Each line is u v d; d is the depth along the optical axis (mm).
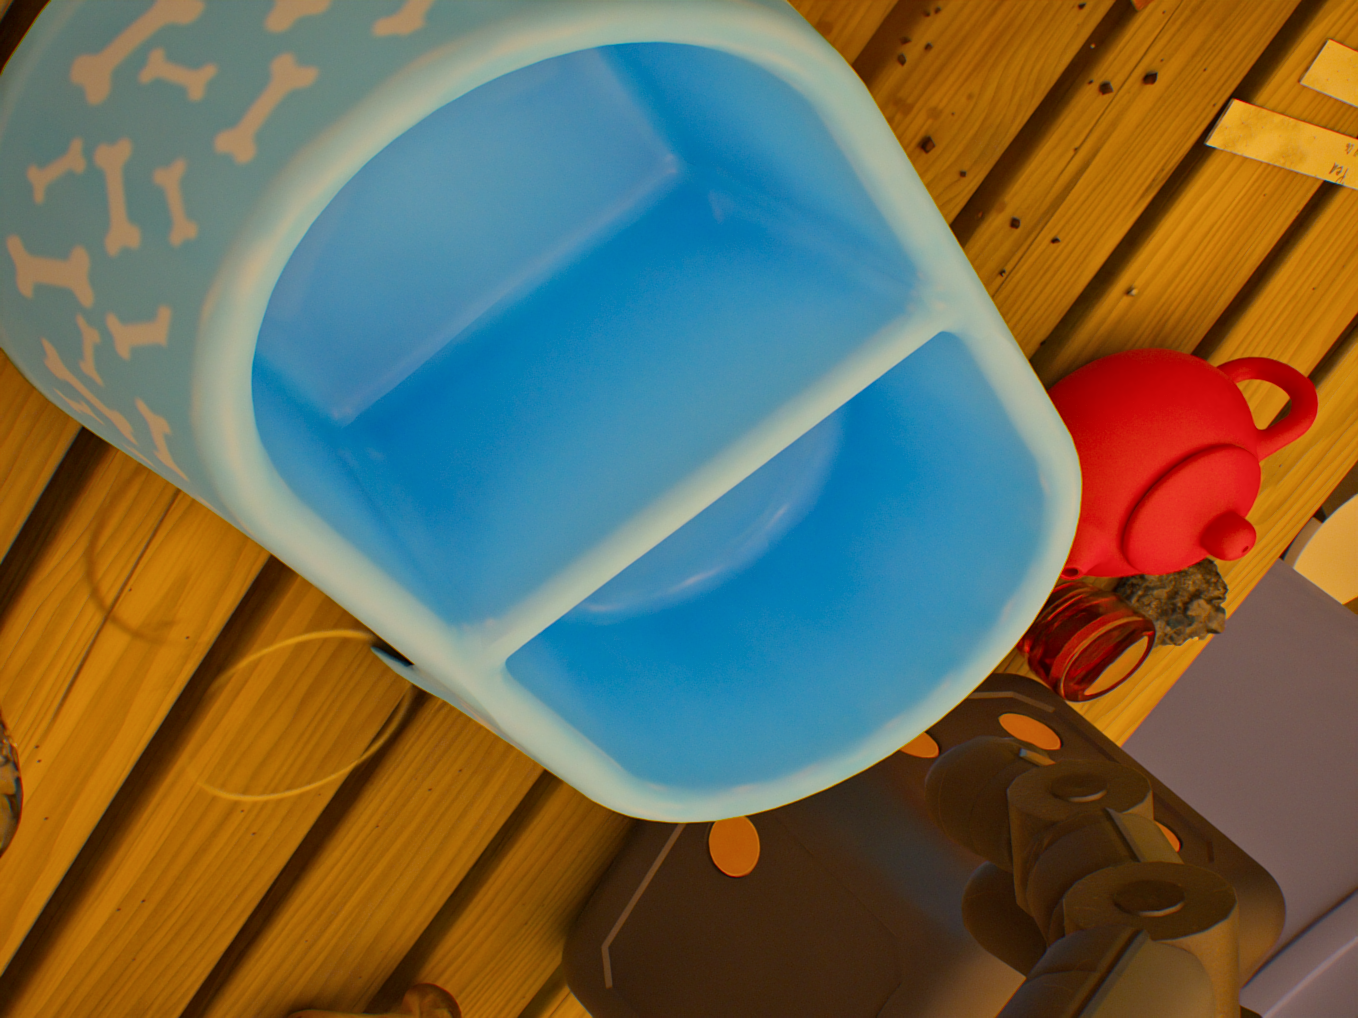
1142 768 729
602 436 519
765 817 666
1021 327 669
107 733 574
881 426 627
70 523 525
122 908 621
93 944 624
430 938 716
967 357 537
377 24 403
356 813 649
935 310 512
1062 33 597
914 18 567
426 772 654
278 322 512
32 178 433
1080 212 649
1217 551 667
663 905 695
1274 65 656
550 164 525
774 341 518
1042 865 236
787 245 529
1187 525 668
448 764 657
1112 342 698
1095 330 689
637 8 411
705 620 646
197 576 557
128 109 417
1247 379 720
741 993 668
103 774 583
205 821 616
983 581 618
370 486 526
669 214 543
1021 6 582
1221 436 671
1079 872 229
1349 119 691
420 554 514
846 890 641
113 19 424
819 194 503
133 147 416
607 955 712
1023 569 608
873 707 623
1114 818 238
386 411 539
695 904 685
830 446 643
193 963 654
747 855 671
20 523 516
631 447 515
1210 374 679
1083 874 229
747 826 672
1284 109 670
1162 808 709
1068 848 234
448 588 509
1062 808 242
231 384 416
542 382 531
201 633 570
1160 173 657
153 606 555
